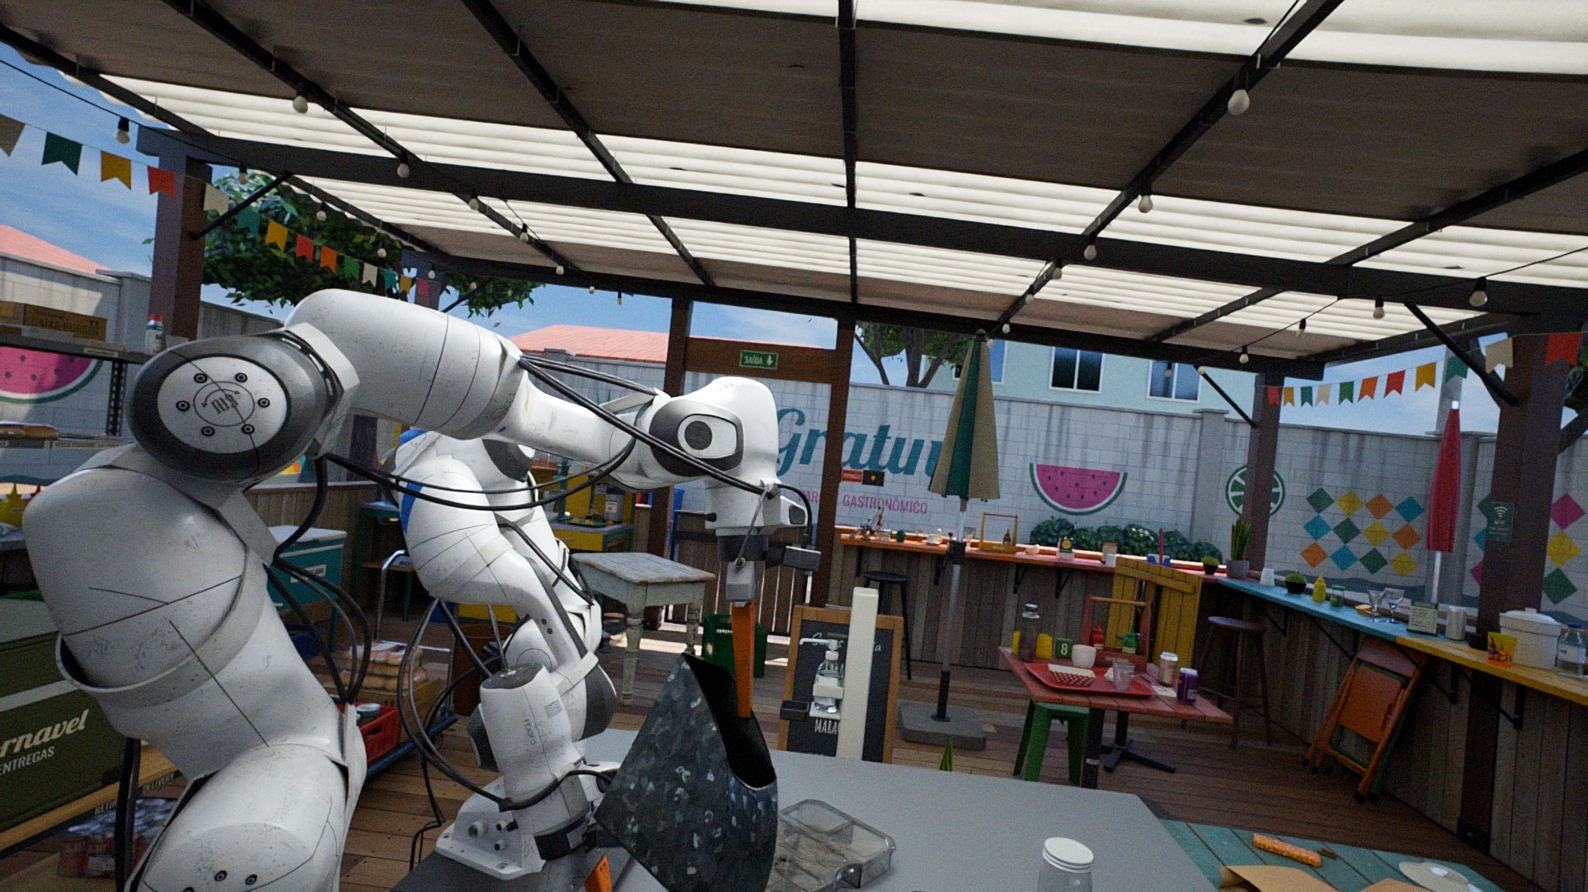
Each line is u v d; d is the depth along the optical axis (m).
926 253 4.395
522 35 2.515
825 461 5.665
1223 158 2.688
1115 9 1.934
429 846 2.514
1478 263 3.392
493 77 2.862
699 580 4.131
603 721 0.928
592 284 5.025
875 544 5.252
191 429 0.475
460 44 2.663
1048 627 5.563
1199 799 3.555
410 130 3.556
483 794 0.788
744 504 0.809
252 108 3.494
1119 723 4.006
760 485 0.818
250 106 3.484
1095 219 3.398
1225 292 4.288
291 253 8.402
